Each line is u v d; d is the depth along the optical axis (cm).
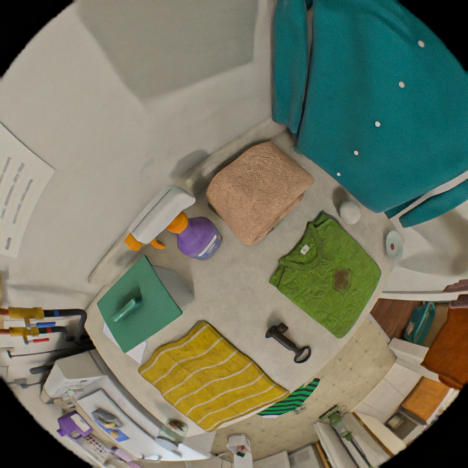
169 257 39.6
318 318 30.9
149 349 32.2
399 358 69.6
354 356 89.2
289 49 15.8
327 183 42.4
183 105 21.8
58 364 13.3
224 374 28.7
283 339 29.5
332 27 7.0
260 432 67.7
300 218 40.0
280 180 32.1
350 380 79.8
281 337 29.7
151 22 5.8
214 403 25.6
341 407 66.9
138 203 31.3
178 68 15.1
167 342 32.9
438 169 10.1
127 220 31.8
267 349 31.1
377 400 55.3
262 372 28.6
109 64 7.9
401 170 18.3
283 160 33.8
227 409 24.7
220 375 28.8
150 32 7.2
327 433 42.5
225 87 23.7
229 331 33.3
